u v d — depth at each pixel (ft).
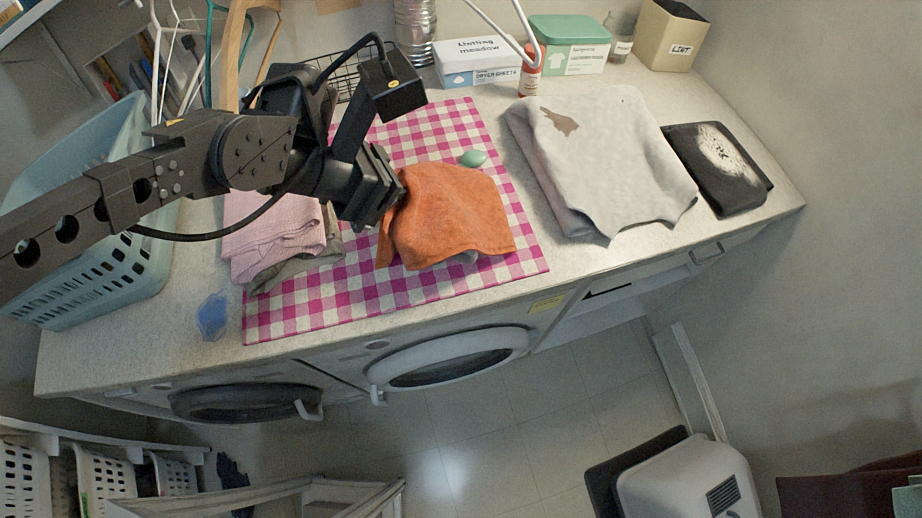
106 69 1.491
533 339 2.928
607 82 2.394
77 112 1.654
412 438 3.834
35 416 1.664
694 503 2.253
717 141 1.996
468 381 4.188
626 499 2.989
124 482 1.959
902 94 0.897
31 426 1.120
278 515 3.239
